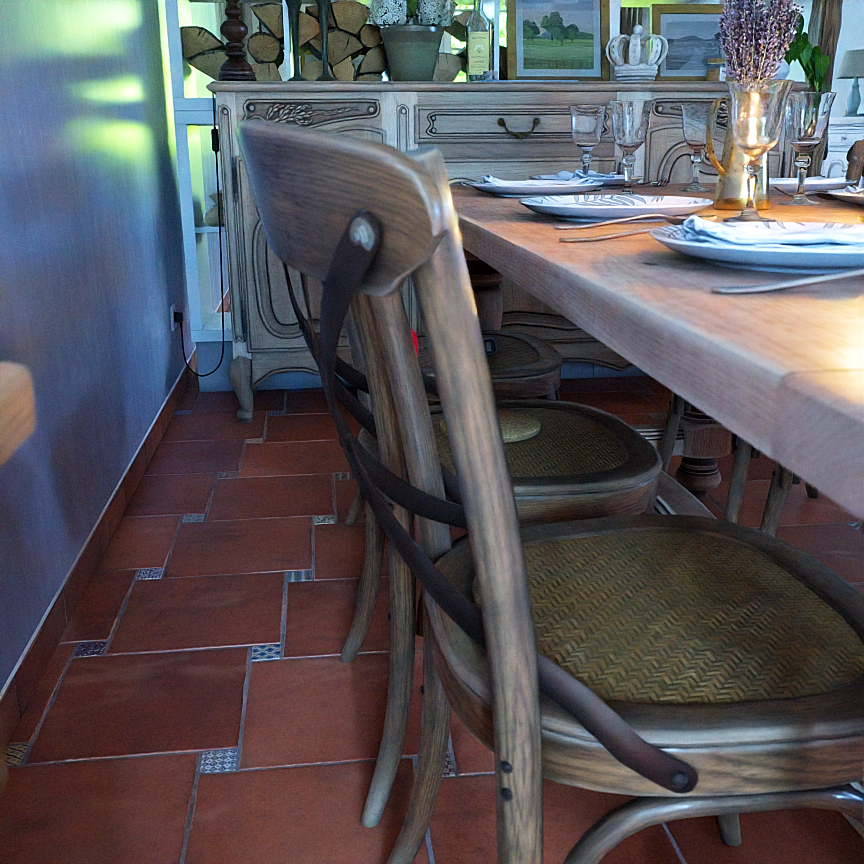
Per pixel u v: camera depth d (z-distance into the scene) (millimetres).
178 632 1824
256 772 1416
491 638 674
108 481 2271
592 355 3259
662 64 3339
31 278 1724
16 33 1696
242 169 2944
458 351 582
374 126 2969
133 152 2769
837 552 2156
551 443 1392
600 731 711
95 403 2173
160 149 3271
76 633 1823
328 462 2789
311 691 1625
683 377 576
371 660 1721
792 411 444
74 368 2000
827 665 806
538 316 3192
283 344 3107
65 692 1627
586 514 1242
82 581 1968
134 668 1700
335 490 2563
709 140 1481
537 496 1228
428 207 511
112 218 2441
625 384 3656
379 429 1188
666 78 3338
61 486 1863
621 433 1442
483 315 2253
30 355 1699
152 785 1390
